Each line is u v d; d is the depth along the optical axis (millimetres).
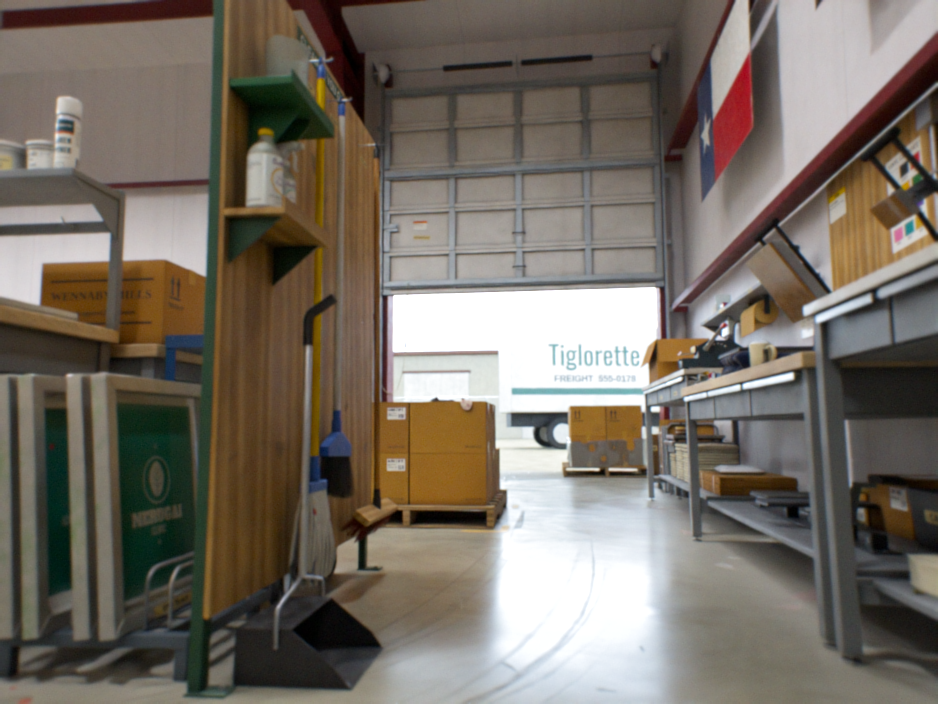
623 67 8105
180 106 8786
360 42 8381
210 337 1612
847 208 3442
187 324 2543
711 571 2794
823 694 1525
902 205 2276
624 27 8086
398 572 2779
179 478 1994
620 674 1633
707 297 6614
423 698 1491
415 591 2455
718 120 5262
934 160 2653
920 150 2778
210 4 7643
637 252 7624
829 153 3226
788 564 2947
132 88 8899
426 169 8006
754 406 2447
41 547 1651
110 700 1508
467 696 1501
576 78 7844
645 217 7656
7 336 1868
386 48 8485
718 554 3168
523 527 4015
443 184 7999
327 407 2360
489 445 4284
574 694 1511
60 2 7824
